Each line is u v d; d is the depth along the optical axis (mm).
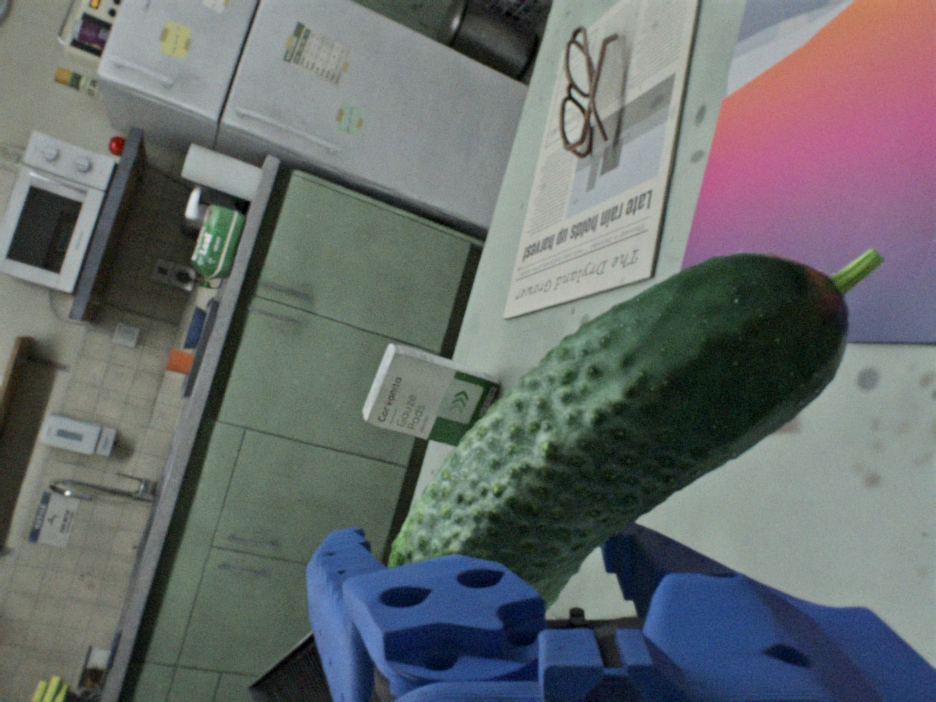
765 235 378
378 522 2429
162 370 2678
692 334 112
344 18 2278
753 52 431
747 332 109
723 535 350
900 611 260
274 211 2264
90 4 2219
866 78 343
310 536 2341
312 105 2249
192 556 2201
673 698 59
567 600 450
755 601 78
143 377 2653
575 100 587
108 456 2527
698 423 113
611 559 151
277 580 2304
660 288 120
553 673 60
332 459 2361
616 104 572
